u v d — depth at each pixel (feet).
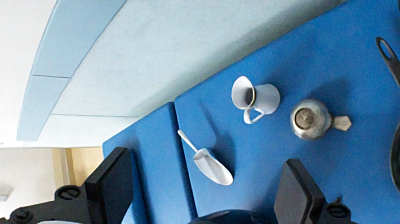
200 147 2.544
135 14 1.901
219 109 2.383
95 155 9.405
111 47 2.275
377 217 1.254
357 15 1.423
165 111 2.972
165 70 3.033
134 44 2.330
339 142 1.553
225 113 2.330
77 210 0.235
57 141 5.066
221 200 2.316
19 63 2.006
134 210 3.117
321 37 1.660
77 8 1.536
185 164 2.784
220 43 2.667
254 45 2.849
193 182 2.598
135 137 3.444
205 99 2.517
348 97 1.513
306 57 1.760
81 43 1.957
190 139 2.652
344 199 1.477
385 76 1.295
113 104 3.728
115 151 0.378
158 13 1.961
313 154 1.699
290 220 0.316
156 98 3.895
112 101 3.603
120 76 2.906
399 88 1.214
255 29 2.499
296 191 0.313
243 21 2.318
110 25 1.950
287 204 0.341
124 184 0.374
